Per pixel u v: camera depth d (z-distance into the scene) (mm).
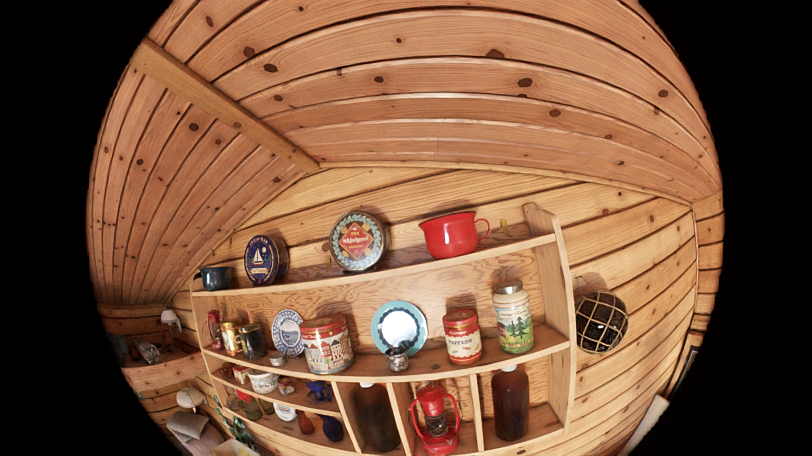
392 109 418
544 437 337
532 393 497
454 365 459
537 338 463
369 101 394
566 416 337
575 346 377
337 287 677
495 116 394
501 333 469
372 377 468
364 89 357
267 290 564
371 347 625
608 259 518
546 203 591
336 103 406
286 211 772
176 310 910
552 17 145
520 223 601
